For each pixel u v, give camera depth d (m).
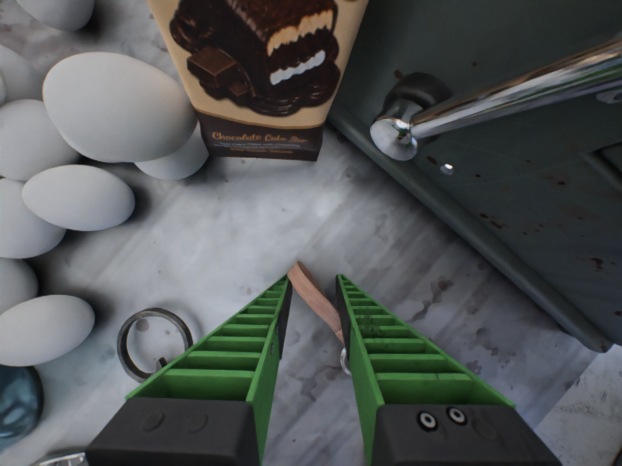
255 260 0.161
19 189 0.132
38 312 0.129
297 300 0.161
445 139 0.104
